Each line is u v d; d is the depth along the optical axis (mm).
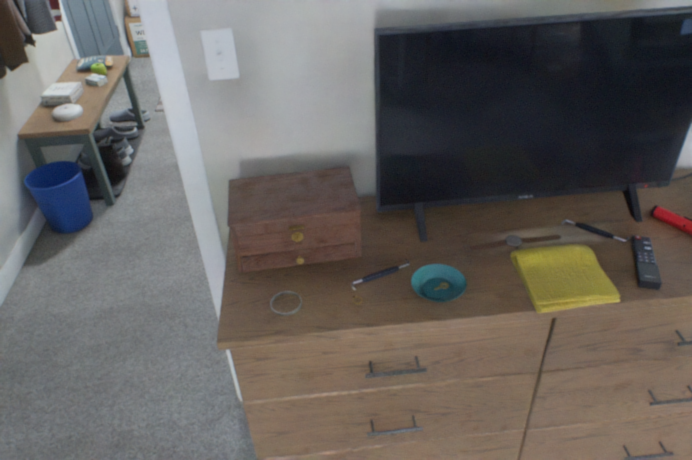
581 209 1447
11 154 2658
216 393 2045
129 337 2268
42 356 2209
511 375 1335
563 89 1242
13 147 2682
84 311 2391
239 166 1457
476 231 1394
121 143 3327
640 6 1304
